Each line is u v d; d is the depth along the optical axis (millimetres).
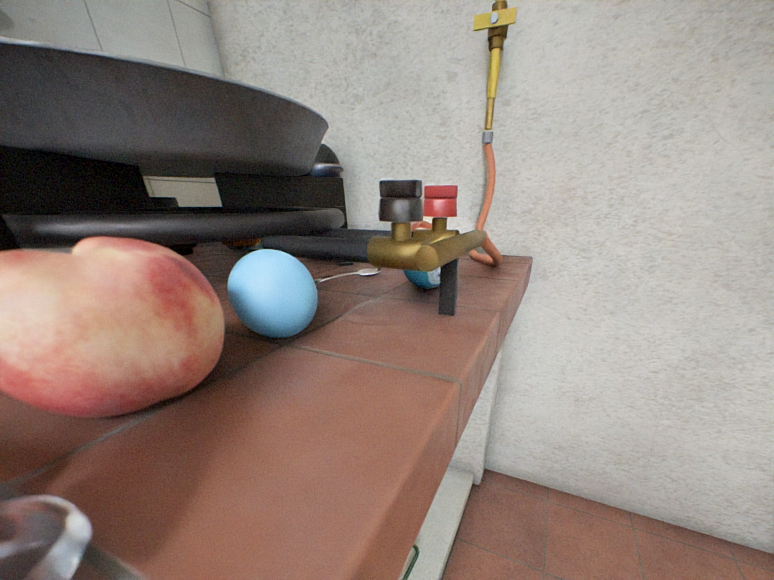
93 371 123
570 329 661
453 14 510
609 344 644
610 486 795
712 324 562
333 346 234
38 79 191
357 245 249
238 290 209
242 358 216
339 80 617
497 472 920
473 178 604
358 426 151
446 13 512
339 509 111
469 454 836
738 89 432
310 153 353
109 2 520
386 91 595
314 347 232
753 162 456
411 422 154
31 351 111
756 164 456
